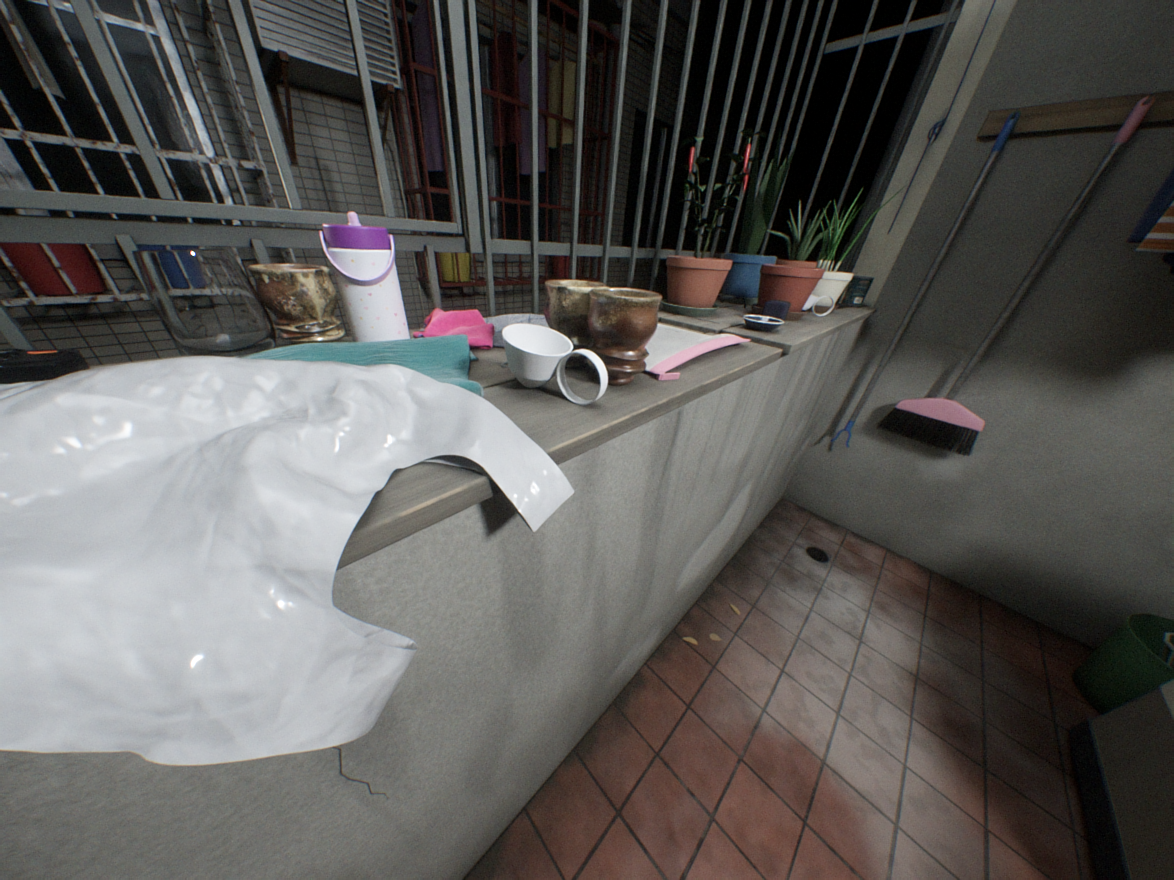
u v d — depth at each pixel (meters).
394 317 0.462
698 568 1.008
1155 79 0.785
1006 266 1.035
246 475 0.172
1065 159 0.905
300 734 0.171
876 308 1.287
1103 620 1.113
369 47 1.576
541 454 0.266
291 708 0.167
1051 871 0.708
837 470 1.561
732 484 0.857
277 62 1.439
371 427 0.239
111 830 0.178
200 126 1.643
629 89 3.023
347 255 0.405
